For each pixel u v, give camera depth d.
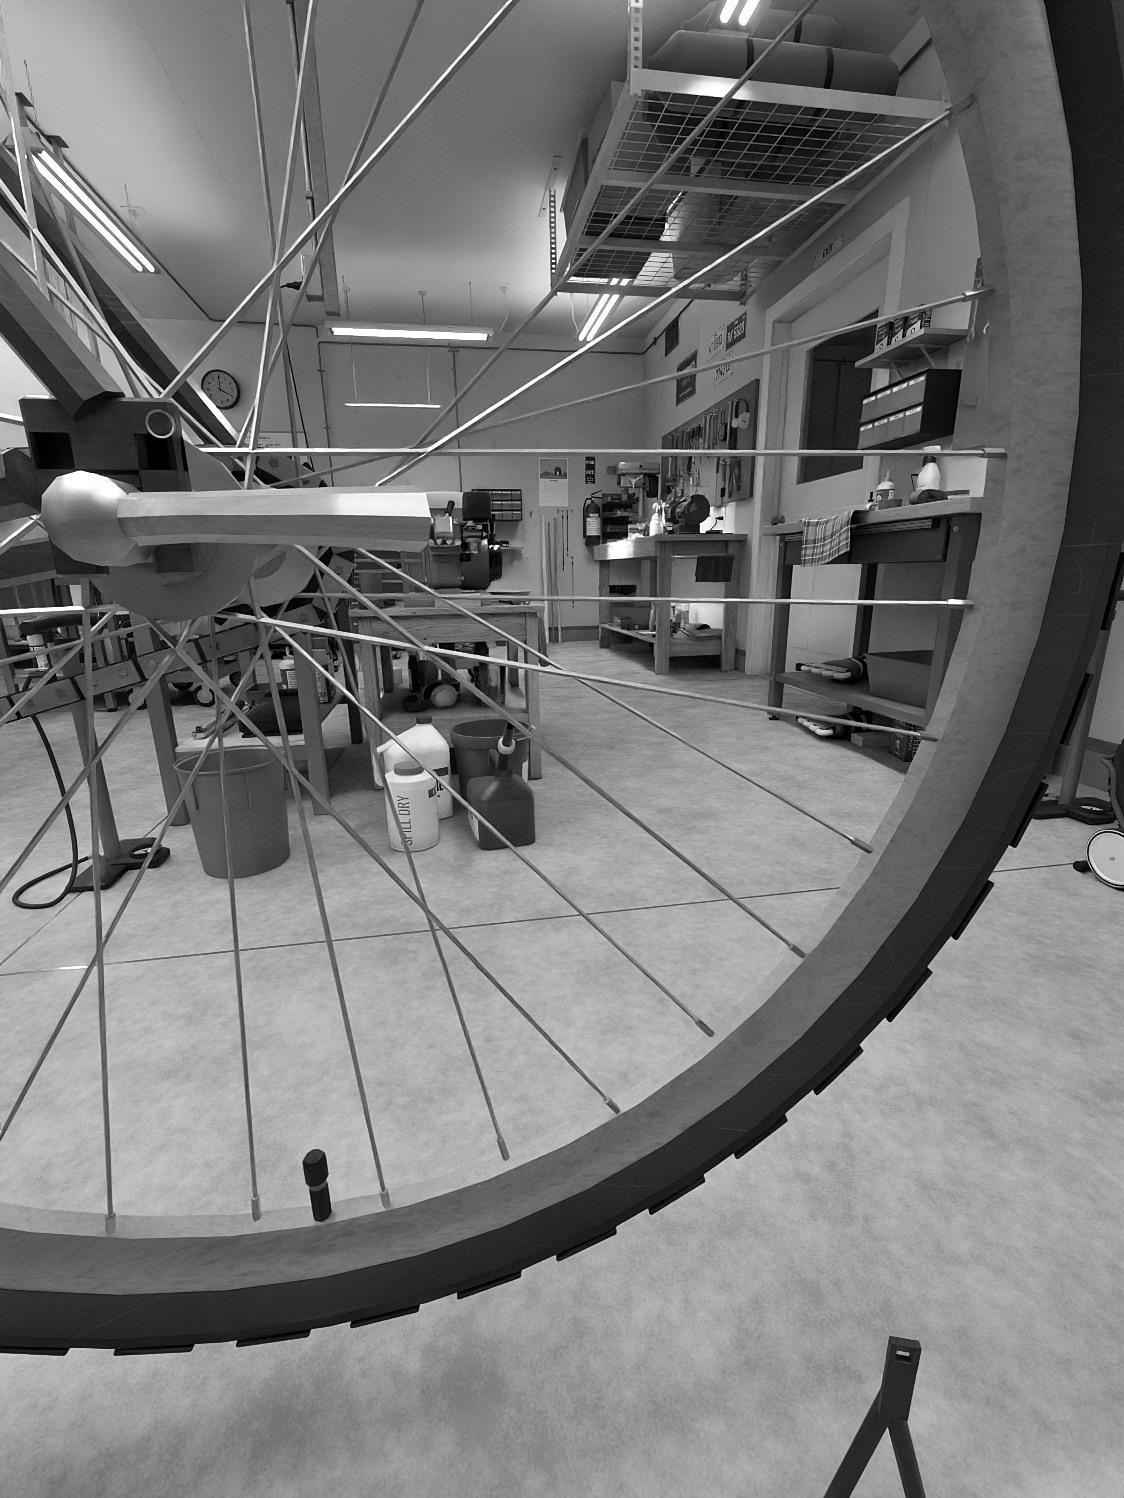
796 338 3.744
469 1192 0.303
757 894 1.423
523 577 6.443
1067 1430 0.535
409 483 6.042
